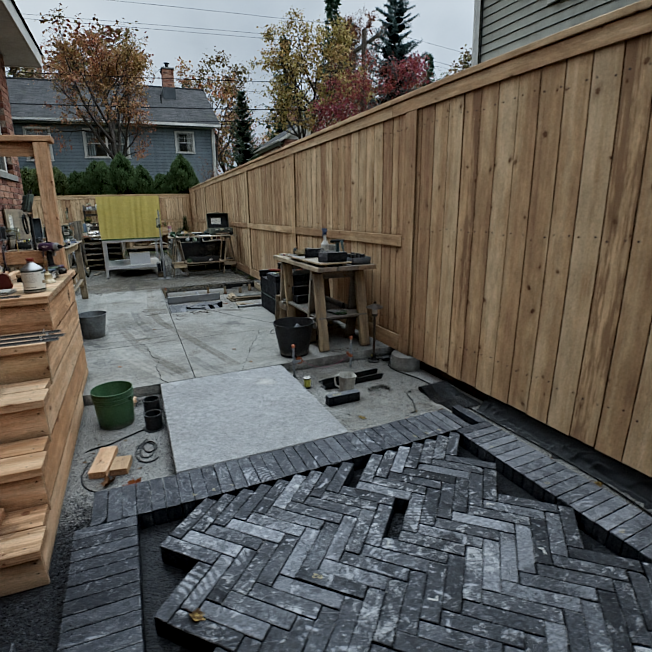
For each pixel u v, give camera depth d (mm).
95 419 2693
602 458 2070
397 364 3461
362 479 1939
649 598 1278
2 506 1562
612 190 1812
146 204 8038
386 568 1443
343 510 1737
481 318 2658
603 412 1979
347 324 4049
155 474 2118
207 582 1391
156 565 1556
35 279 2151
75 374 2704
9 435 1736
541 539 1551
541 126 2090
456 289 2835
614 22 1676
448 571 1423
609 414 1952
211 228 8602
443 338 3023
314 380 3292
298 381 3277
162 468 2169
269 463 2074
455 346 2915
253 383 3047
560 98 1973
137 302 5875
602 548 1589
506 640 1174
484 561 1460
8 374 1895
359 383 3224
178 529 1634
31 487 1591
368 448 2209
